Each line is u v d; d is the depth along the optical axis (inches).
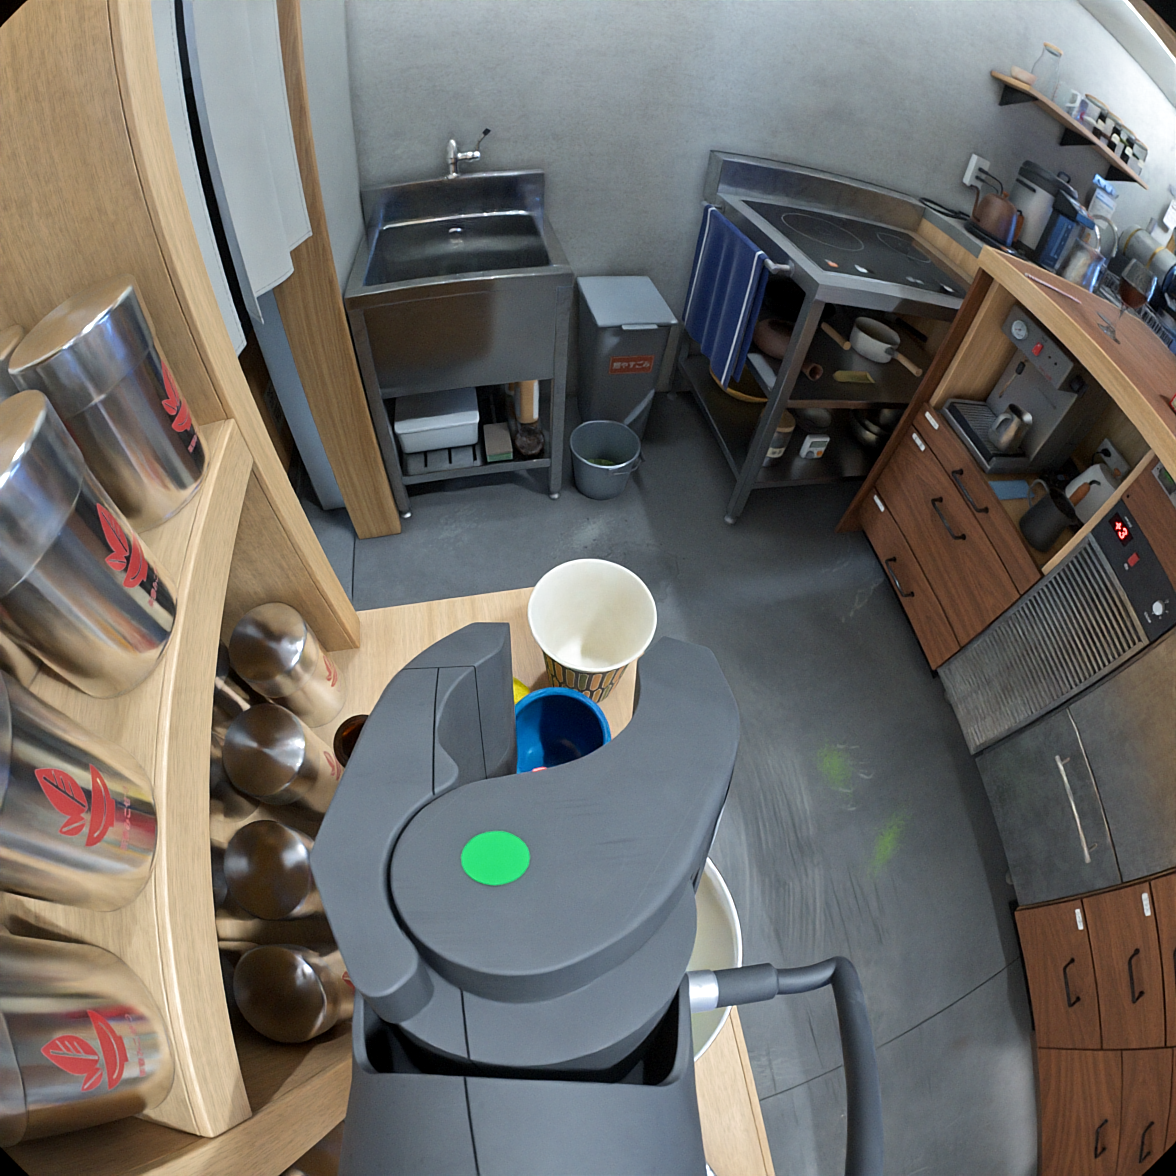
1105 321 27.47
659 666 5.75
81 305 5.24
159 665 6.68
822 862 40.85
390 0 24.58
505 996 2.75
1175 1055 10.12
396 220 43.18
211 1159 2.78
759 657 51.31
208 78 11.59
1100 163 36.93
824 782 44.83
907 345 54.70
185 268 6.85
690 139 42.08
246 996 8.92
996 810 38.17
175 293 6.97
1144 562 23.23
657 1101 2.28
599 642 18.92
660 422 68.23
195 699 7.16
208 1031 4.44
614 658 18.64
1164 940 16.71
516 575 54.46
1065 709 30.94
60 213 4.54
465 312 38.90
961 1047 29.68
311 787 13.27
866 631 53.63
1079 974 24.08
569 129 39.86
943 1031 31.00
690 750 4.34
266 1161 3.69
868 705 49.08
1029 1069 26.34
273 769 12.22
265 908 10.28
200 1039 4.19
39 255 4.88
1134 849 22.23
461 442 54.34
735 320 44.07
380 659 18.54
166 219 5.84
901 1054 30.31
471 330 40.44
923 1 24.49
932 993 33.37
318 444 49.63
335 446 44.40
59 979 2.78
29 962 2.54
